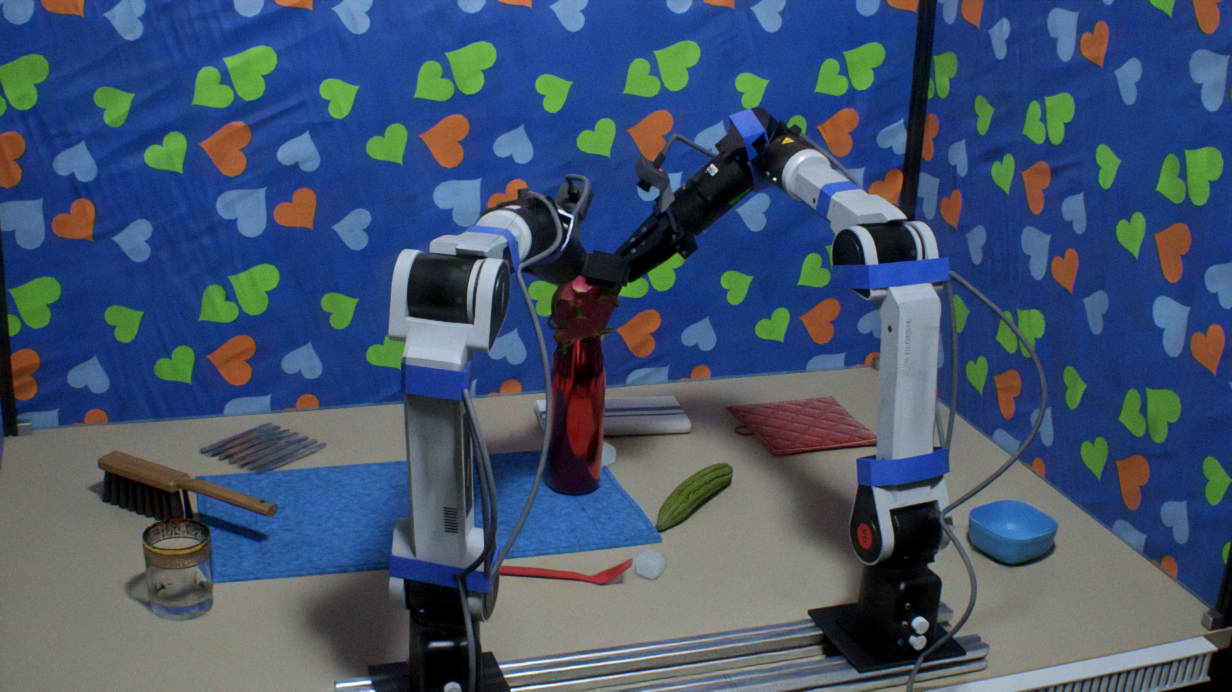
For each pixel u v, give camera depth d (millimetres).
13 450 2002
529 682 1523
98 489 1909
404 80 2072
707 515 1935
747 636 1605
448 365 1289
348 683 1475
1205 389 1735
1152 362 1831
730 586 1762
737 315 2359
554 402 1925
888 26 2273
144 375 2095
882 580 1555
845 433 2173
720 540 1871
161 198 2020
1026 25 2042
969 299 2239
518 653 1603
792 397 2328
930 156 2319
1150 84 1795
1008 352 2146
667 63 2184
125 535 1797
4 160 1935
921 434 1529
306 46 2014
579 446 1931
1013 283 2122
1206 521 1743
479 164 2147
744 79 2229
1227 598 1682
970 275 2232
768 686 1514
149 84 1964
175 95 1980
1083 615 1720
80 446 2028
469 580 1375
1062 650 1645
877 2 2254
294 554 1773
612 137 2196
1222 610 1697
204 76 1984
